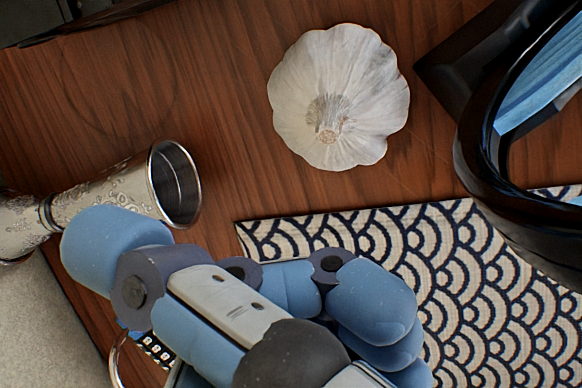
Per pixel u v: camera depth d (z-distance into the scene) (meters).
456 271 0.235
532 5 0.159
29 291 0.276
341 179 0.229
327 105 0.165
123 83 0.228
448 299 0.243
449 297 0.243
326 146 0.177
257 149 0.230
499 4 0.175
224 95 0.222
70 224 0.087
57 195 0.233
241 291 0.077
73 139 0.247
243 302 0.074
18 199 0.238
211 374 0.070
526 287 0.232
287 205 0.240
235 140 0.230
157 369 0.312
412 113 0.209
